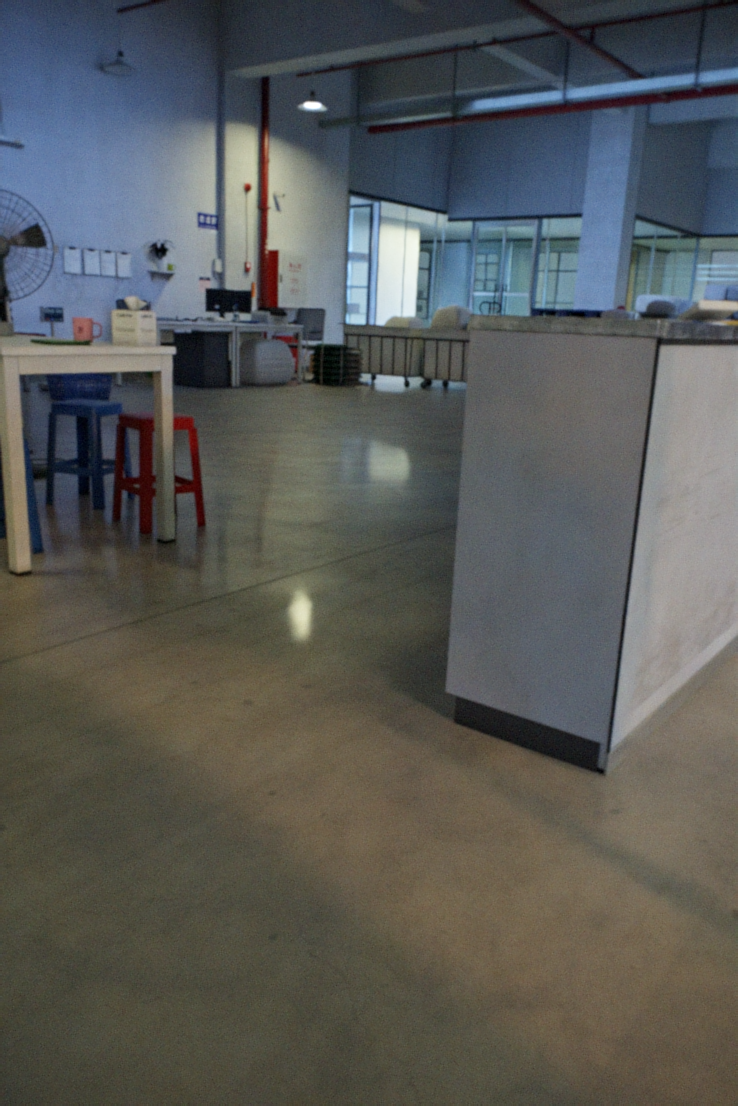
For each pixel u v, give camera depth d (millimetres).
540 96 11030
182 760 1797
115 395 9089
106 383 8491
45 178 9884
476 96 15455
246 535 3627
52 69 9713
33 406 7817
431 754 1865
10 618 2562
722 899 1431
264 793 1687
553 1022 1164
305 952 1272
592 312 13544
